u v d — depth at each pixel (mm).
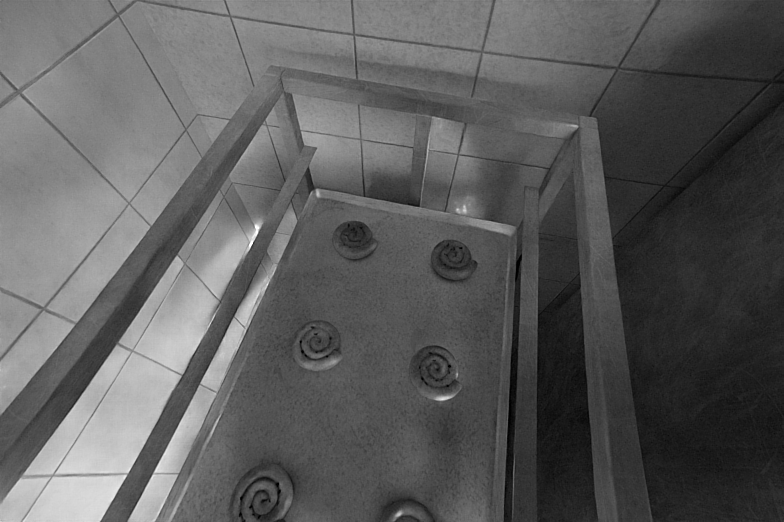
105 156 561
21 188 463
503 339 565
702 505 488
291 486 437
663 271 628
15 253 469
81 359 287
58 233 513
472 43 531
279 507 421
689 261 574
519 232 665
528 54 530
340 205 698
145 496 807
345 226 641
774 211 458
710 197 557
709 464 486
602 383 289
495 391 523
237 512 418
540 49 521
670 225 632
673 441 547
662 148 619
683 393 542
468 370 538
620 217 771
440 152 713
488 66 554
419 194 661
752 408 442
